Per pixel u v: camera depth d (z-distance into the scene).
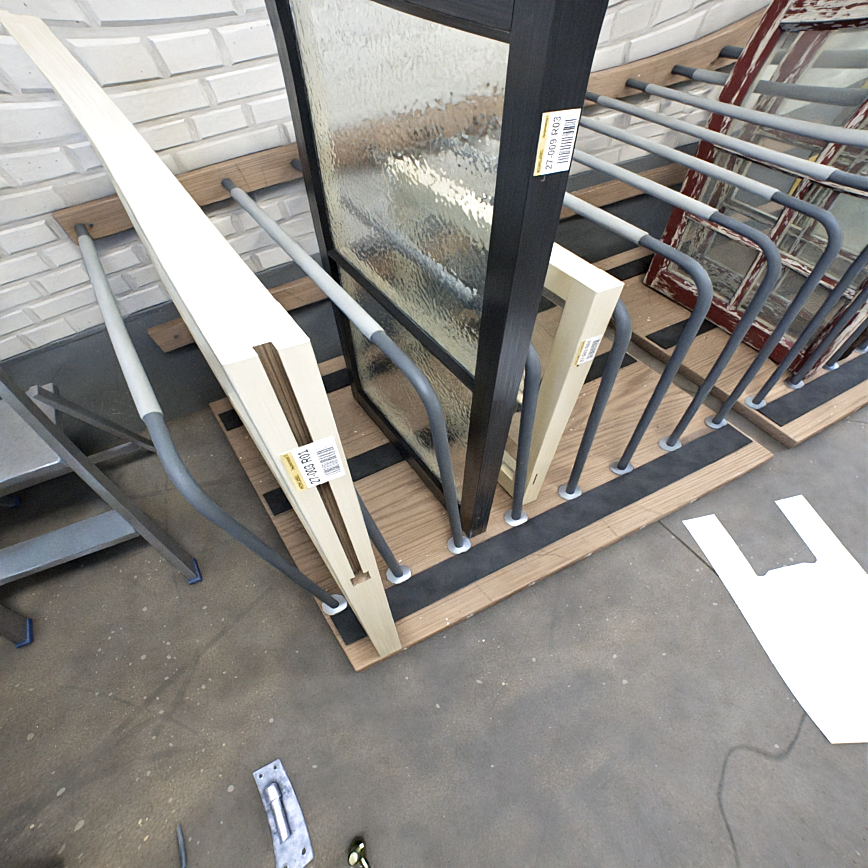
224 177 1.055
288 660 1.091
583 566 1.178
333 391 1.536
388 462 1.347
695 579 1.138
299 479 0.373
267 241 1.252
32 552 1.055
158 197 0.396
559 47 0.358
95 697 1.062
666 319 1.630
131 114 0.914
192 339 1.341
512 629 1.100
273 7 0.692
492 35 0.401
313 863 0.874
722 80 1.246
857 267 0.953
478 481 0.941
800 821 0.876
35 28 0.727
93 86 0.609
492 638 1.092
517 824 0.878
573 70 0.377
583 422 1.390
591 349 0.772
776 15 1.109
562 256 0.721
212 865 0.890
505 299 0.569
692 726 0.950
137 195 0.400
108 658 1.113
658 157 1.613
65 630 1.161
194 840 0.909
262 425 0.309
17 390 0.865
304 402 0.310
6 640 1.156
